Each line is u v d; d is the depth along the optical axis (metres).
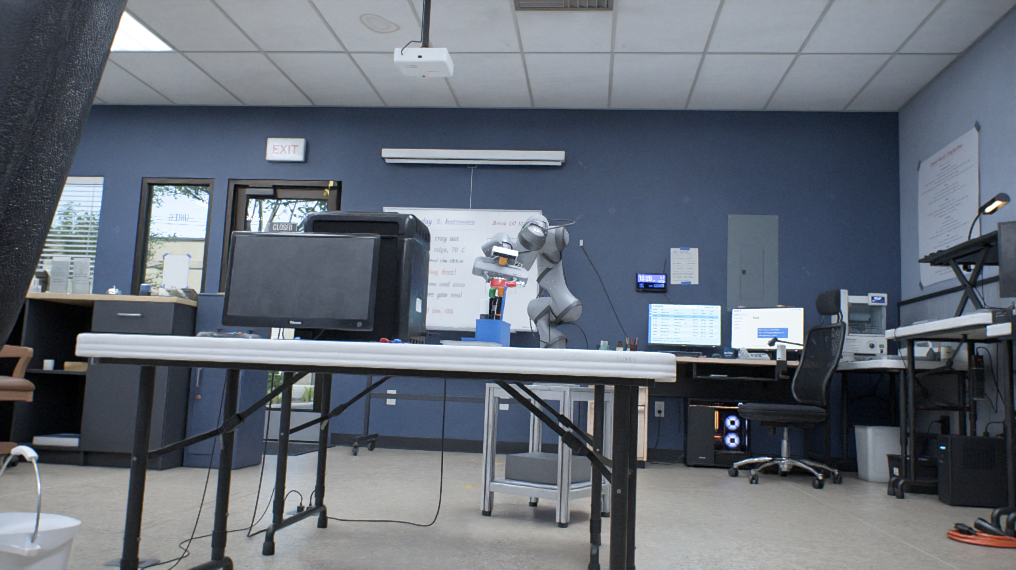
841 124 6.276
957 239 5.154
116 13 0.643
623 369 1.399
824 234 6.183
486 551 2.635
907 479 4.485
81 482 3.798
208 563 1.954
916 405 4.528
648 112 6.428
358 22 5.074
